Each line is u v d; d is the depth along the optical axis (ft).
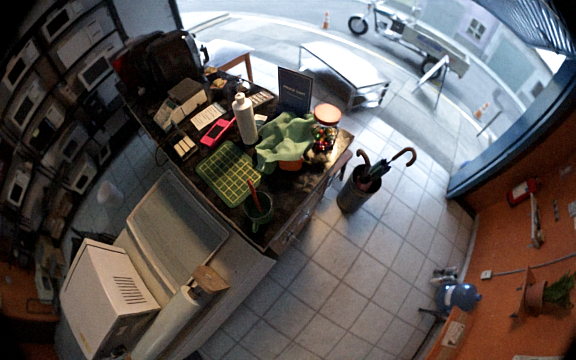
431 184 5.720
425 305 4.045
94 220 4.762
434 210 5.312
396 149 6.270
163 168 5.764
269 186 2.020
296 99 2.176
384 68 8.820
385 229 5.067
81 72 2.534
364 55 9.358
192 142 2.098
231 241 2.224
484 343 1.648
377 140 6.399
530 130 1.805
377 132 6.562
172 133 2.317
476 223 4.938
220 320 2.914
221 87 2.431
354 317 4.061
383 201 5.427
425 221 5.157
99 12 1.883
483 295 2.796
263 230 1.825
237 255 2.157
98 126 4.509
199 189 1.987
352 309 4.159
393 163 6.011
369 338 3.770
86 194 5.200
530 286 1.193
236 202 1.924
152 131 2.373
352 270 4.604
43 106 1.891
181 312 1.370
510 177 3.248
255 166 2.103
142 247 2.034
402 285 4.370
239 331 3.854
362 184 3.566
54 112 2.216
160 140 2.290
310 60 7.720
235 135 2.302
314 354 3.626
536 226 1.677
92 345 0.697
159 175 5.647
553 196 1.388
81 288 0.996
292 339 3.820
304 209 3.003
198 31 11.652
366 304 4.201
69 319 0.720
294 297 4.310
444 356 2.198
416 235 4.975
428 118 7.200
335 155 2.201
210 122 2.405
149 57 1.911
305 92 1.997
